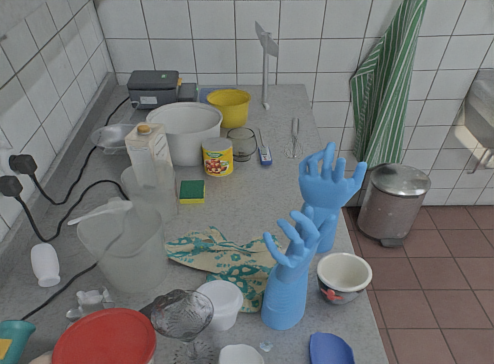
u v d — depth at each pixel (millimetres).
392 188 1799
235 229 969
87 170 1155
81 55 1311
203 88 1569
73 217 1002
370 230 2028
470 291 1824
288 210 1023
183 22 1493
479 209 2249
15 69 938
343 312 792
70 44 1234
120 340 641
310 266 880
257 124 1361
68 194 1057
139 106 1423
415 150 1968
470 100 1719
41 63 1056
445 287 1839
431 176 2101
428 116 1822
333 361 714
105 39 1536
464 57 1620
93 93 1398
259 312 791
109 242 937
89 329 656
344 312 792
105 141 1245
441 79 1688
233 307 702
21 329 710
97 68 1447
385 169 1896
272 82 1677
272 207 1032
